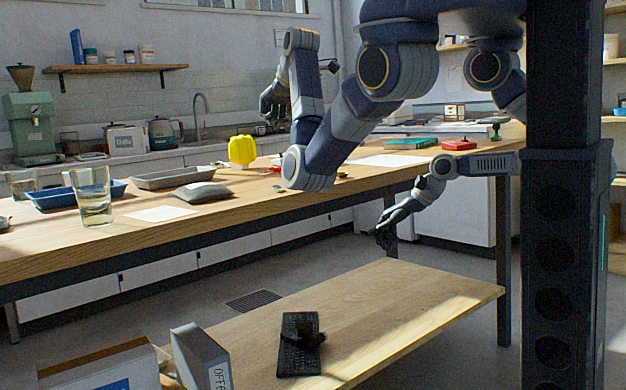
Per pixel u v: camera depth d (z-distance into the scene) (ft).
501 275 6.766
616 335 7.033
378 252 11.553
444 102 12.703
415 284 7.079
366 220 12.836
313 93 3.223
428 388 6.124
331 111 2.754
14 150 9.118
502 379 6.192
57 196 3.975
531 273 2.654
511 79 3.314
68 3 9.990
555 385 2.692
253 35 12.950
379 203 12.358
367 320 6.063
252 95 13.064
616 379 6.013
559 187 2.476
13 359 7.718
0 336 8.591
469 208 10.434
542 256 2.598
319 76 3.308
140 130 9.366
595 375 2.696
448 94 12.567
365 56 2.357
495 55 3.301
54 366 3.592
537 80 2.485
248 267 11.206
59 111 10.036
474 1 1.976
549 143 2.508
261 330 6.017
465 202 10.483
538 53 2.457
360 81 2.439
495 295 6.598
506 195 6.519
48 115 8.718
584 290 2.499
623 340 6.886
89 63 9.837
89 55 9.812
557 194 2.489
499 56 3.296
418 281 7.182
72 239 2.951
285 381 4.879
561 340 2.619
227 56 12.499
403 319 6.015
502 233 6.635
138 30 10.966
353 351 5.352
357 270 7.831
